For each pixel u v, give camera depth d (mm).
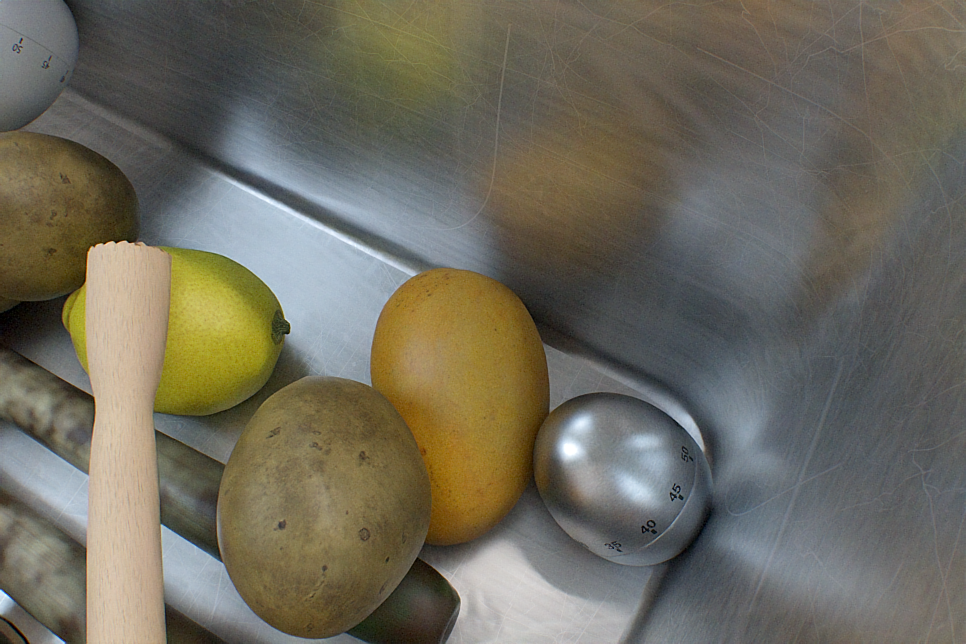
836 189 201
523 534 326
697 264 265
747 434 292
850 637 112
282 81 305
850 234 204
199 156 407
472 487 288
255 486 230
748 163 214
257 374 315
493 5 215
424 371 295
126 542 244
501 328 300
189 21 303
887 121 174
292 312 370
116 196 313
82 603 279
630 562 289
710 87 199
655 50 199
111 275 263
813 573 144
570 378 357
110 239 315
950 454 110
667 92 209
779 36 175
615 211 265
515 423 292
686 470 279
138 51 347
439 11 228
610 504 269
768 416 270
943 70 153
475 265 350
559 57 219
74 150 302
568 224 286
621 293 306
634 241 273
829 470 170
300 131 332
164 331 275
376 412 261
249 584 225
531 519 329
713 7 179
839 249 211
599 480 268
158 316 271
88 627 238
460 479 288
